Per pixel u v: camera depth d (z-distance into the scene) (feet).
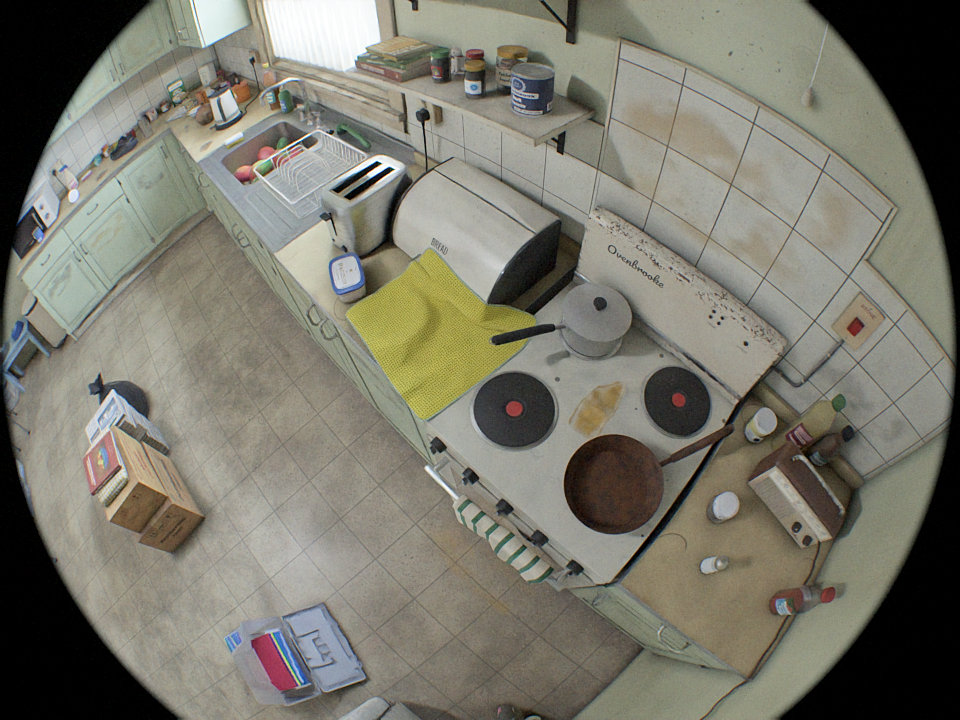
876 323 1.861
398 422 5.169
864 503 2.303
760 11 1.310
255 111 6.256
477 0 2.615
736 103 1.883
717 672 2.499
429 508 5.693
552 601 4.956
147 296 7.971
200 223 9.139
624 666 4.347
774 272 2.439
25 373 6.947
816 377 2.573
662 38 1.934
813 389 2.654
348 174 3.833
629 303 3.446
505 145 3.681
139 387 6.406
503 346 3.487
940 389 1.500
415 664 4.508
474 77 2.639
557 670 4.410
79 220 5.959
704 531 2.664
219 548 5.248
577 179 3.353
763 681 1.804
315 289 3.905
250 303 7.647
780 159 1.895
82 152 6.084
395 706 3.733
